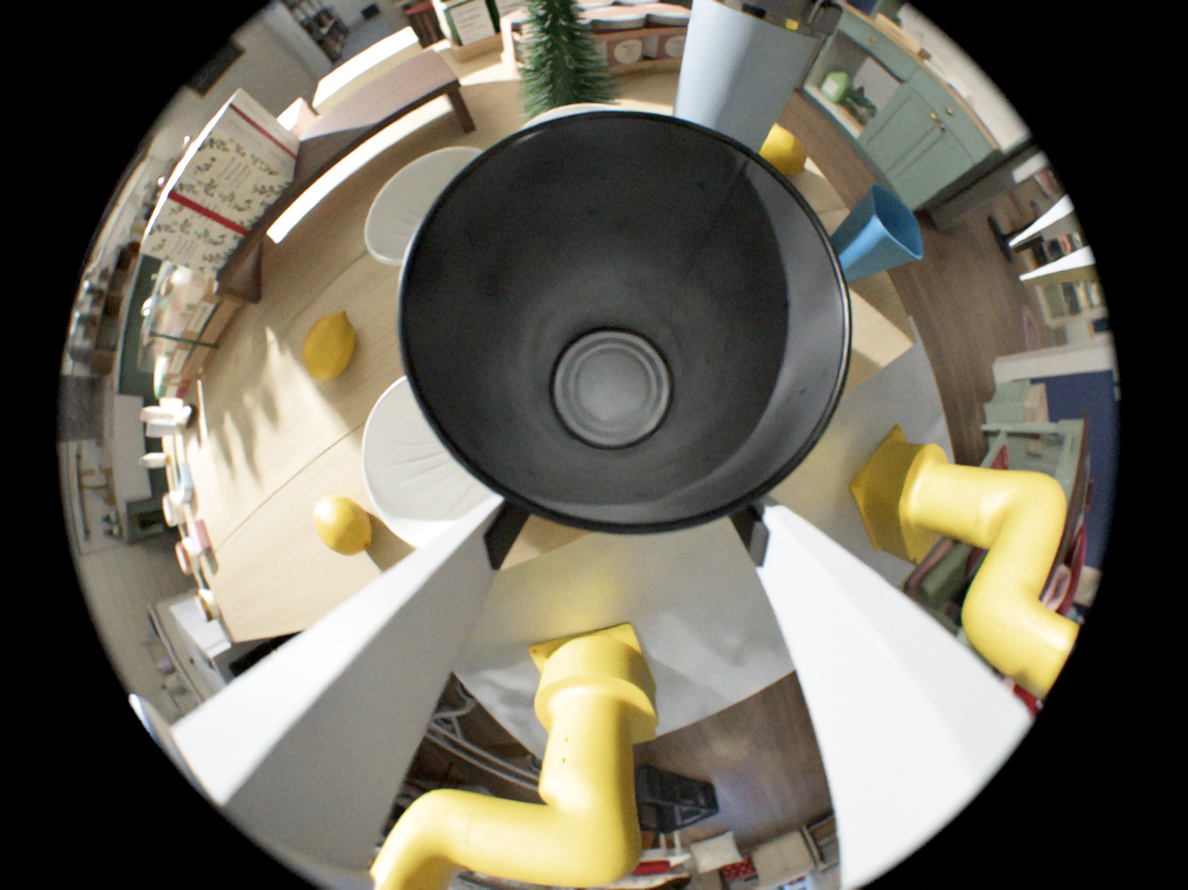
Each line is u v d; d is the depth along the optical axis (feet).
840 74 2.034
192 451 0.966
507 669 1.118
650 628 1.088
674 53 0.703
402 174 0.598
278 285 0.905
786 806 3.241
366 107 0.595
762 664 1.064
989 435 2.988
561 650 1.032
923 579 2.283
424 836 0.222
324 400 0.887
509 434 0.328
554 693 0.859
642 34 0.581
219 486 0.942
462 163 0.633
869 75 1.748
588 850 0.260
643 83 0.821
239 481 0.927
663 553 1.083
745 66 0.297
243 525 0.930
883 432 1.031
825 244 0.181
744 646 1.069
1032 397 1.744
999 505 0.379
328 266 0.887
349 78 0.607
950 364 3.100
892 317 0.788
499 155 0.199
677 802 2.676
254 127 0.314
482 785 3.572
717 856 2.523
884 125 2.033
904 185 2.562
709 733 3.358
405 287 0.196
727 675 1.073
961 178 1.391
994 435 2.841
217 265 0.600
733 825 3.315
